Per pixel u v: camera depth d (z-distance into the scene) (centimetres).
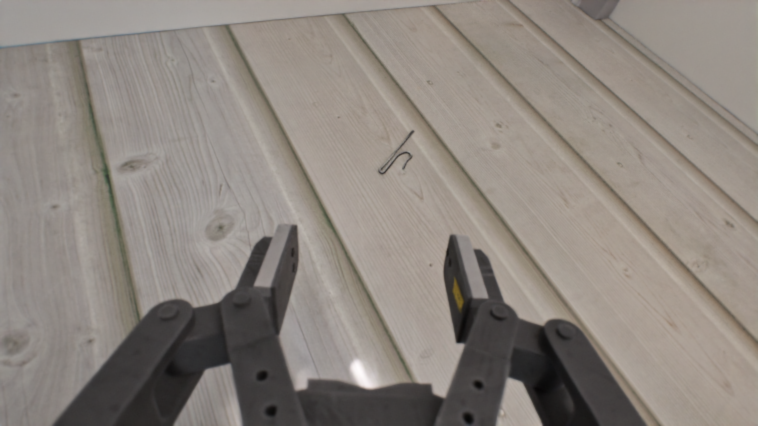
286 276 13.8
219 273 27.1
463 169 37.6
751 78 51.3
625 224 37.6
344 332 26.5
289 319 26.3
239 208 30.4
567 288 32.1
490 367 9.6
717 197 42.9
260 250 14.2
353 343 26.2
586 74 52.6
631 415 9.4
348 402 9.2
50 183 28.5
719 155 47.7
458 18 54.6
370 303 28.0
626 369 28.9
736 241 39.4
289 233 14.5
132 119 33.3
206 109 35.6
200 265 27.2
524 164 39.7
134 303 24.9
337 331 26.4
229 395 23.0
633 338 30.6
